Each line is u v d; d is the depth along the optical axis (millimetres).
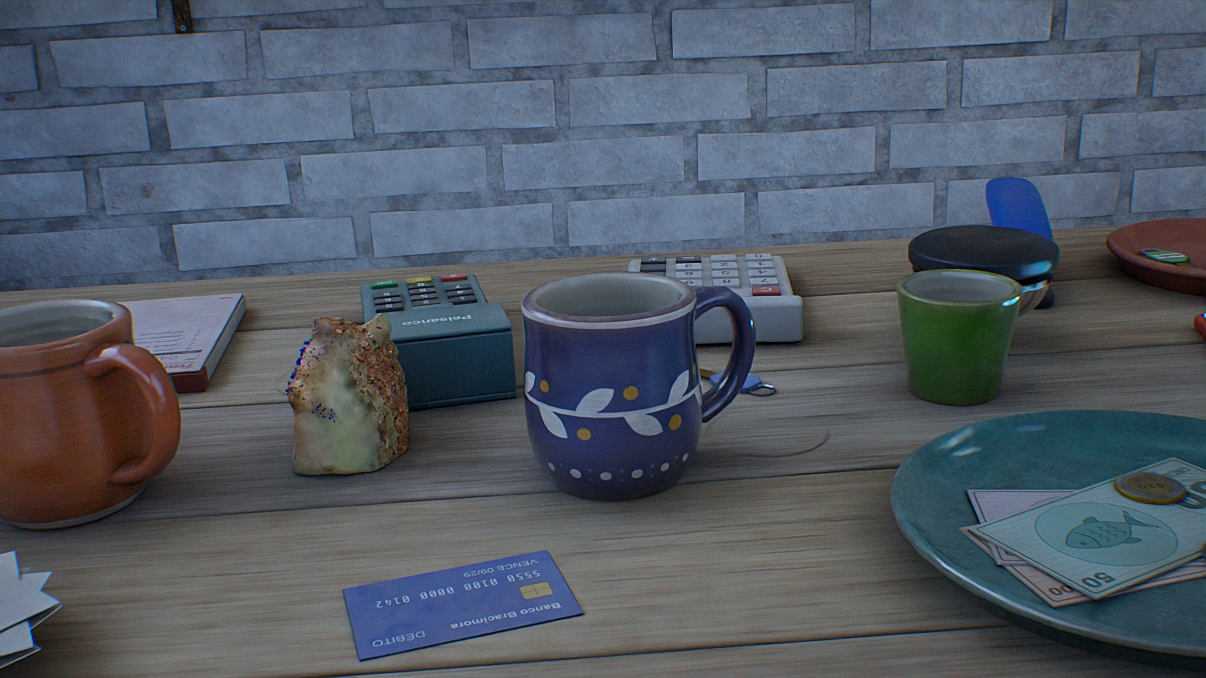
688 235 1938
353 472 603
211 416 686
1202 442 571
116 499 568
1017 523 509
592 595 489
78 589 511
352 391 595
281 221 1889
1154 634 413
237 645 466
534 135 1874
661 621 469
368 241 1911
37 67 1799
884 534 525
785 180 1923
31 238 1873
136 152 1845
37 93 1810
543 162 1887
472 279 830
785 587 488
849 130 1902
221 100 1827
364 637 465
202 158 1854
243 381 737
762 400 673
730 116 1884
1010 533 502
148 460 548
